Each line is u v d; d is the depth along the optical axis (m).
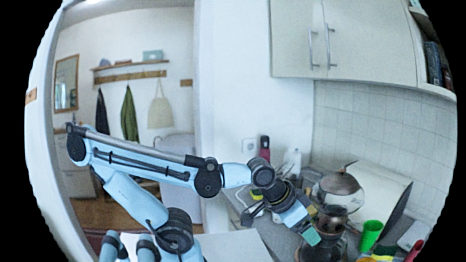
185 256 0.372
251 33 1.072
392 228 0.605
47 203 0.704
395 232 0.570
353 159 1.032
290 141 1.288
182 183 0.360
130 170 0.334
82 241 0.863
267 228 0.769
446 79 0.281
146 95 2.664
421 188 0.596
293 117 1.266
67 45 1.956
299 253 0.607
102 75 2.350
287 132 1.268
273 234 0.729
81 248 0.829
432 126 0.551
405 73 0.428
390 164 0.799
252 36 1.077
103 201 2.348
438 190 0.467
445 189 0.400
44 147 0.689
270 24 1.102
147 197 0.362
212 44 0.991
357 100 0.979
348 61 0.634
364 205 0.678
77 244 0.814
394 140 0.777
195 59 1.035
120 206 2.321
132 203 0.340
